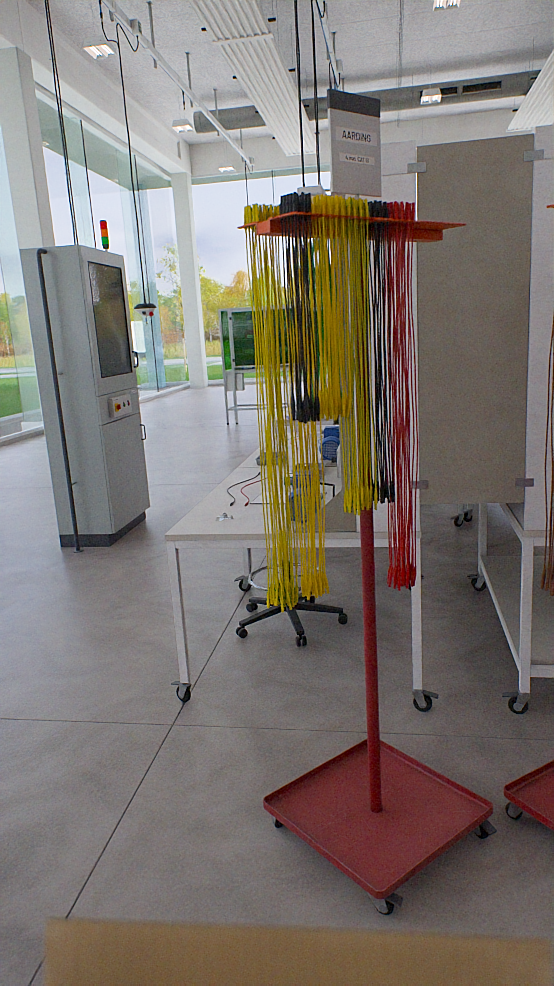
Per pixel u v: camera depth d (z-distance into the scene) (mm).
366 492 1766
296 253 1512
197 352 20391
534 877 1931
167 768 2512
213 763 2524
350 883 1946
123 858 2093
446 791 2179
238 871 2014
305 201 1519
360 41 13229
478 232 2319
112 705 2968
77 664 3367
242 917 1857
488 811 2050
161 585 4368
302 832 2004
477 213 2306
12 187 11142
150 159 18022
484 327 2386
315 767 2465
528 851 2025
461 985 379
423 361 2446
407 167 2305
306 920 1835
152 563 4807
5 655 3515
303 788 2233
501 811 2193
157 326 22255
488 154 2260
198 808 2290
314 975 390
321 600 3969
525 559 2555
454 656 3214
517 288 2341
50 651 3528
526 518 2517
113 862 2079
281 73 12416
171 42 12752
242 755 2561
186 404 15939
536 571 3601
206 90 15330
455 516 5206
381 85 15712
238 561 4736
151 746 2653
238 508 3101
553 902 1847
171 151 18226
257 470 3929
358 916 1838
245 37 10754
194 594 4181
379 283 1717
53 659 3436
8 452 10292
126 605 4075
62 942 407
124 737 2724
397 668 3134
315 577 1910
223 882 1977
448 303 2387
